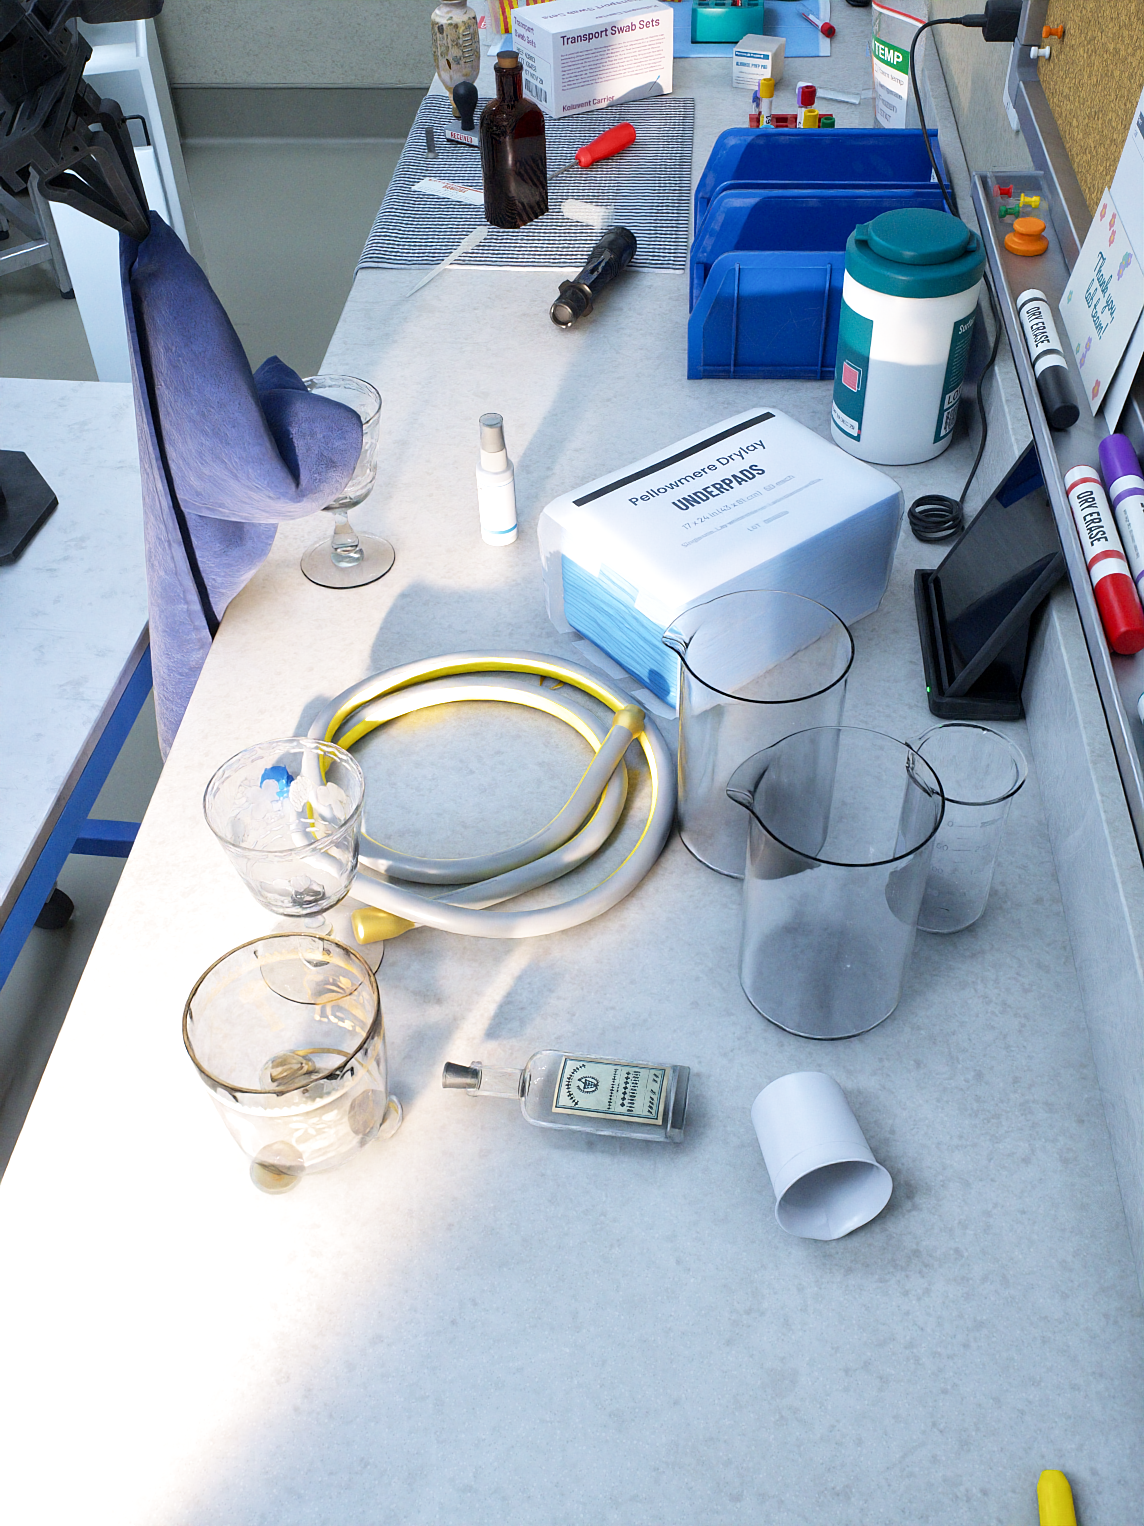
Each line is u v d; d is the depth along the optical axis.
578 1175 0.807
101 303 2.060
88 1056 0.872
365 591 1.180
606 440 1.326
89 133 0.913
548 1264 0.771
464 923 0.896
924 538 1.201
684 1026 0.874
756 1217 0.786
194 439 1.039
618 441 1.324
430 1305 0.757
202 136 3.993
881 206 1.394
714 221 1.415
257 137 3.983
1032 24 1.104
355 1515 0.686
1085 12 0.984
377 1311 0.755
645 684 1.079
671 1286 0.760
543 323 1.481
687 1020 0.877
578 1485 0.692
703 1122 0.828
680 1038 0.868
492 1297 0.759
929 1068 0.849
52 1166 0.820
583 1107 0.805
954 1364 0.727
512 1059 0.861
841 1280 0.760
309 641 1.138
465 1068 0.832
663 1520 0.680
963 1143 0.814
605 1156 0.815
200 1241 0.786
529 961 0.912
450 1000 0.893
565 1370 0.731
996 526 1.064
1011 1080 0.841
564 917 0.913
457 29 1.761
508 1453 0.704
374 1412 0.719
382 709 1.058
